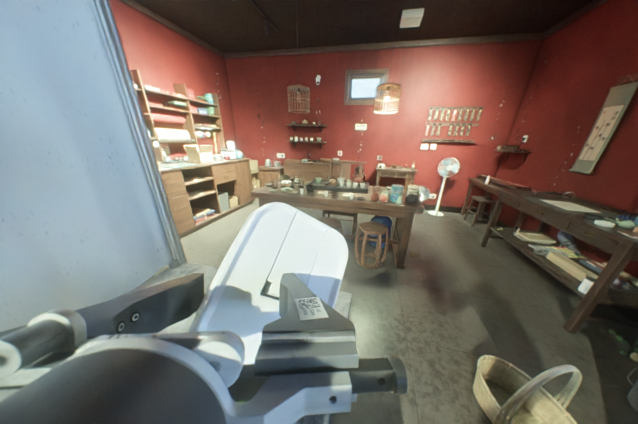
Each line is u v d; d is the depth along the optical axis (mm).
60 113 514
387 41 3105
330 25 2719
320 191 2250
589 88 2086
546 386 1119
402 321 1497
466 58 3023
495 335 1410
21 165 474
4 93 438
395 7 2315
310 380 71
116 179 651
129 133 669
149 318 114
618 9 1904
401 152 3707
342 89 3542
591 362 1251
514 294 1804
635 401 1029
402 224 2218
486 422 966
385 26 2703
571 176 2168
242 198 3733
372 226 2063
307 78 3601
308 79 3604
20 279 488
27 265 494
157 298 118
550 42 2652
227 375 61
